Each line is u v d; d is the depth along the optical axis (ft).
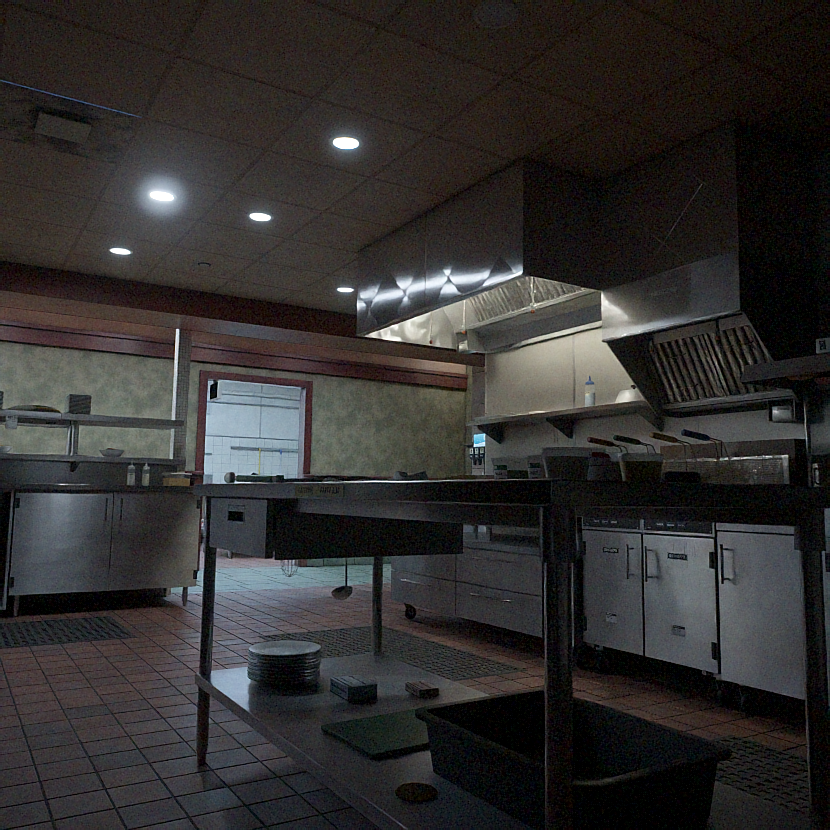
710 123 11.621
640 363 13.933
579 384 16.786
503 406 19.041
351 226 16.327
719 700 10.463
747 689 10.152
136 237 17.242
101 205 15.335
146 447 26.884
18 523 17.041
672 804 4.431
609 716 5.422
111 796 7.140
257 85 10.725
